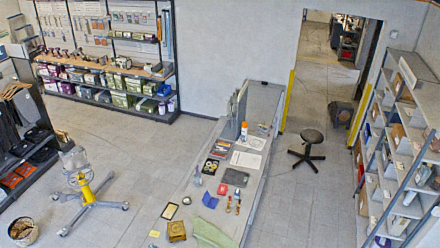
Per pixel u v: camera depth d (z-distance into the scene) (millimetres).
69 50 5236
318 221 3159
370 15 3158
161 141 4422
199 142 4414
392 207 2279
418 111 2128
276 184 3676
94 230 3007
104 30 4665
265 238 2987
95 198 3409
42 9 4908
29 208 3190
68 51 5261
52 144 4000
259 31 3796
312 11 10820
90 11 4543
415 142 2035
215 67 4352
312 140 3703
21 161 3293
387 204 2312
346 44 7129
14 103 3122
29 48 5548
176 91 4798
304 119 4978
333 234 2997
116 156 4100
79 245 2826
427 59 2741
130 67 4624
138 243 2904
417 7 2896
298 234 3019
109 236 2956
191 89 4744
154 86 4675
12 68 3288
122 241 2913
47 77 5327
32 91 3457
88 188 3153
